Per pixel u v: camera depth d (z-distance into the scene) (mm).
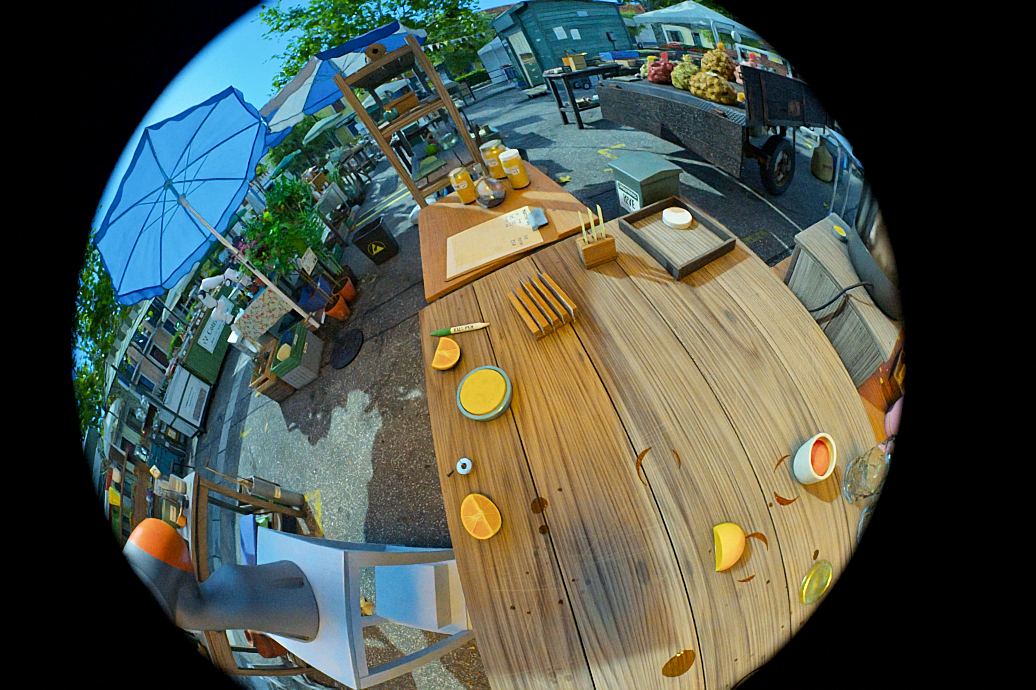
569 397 413
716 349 348
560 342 468
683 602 199
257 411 2447
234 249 1299
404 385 1758
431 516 1245
